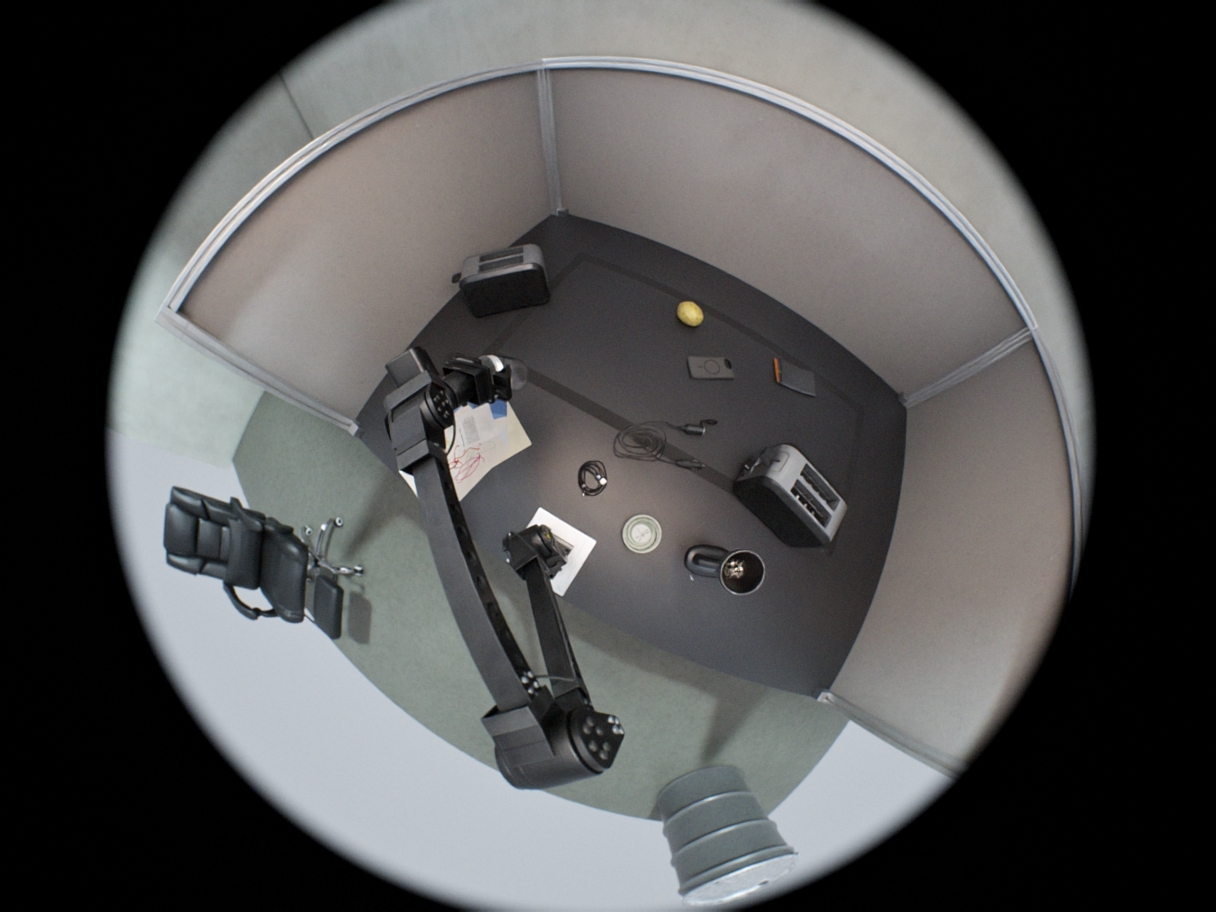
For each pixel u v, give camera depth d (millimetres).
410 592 1305
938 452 586
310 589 1230
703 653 600
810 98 252
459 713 1088
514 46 325
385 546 1373
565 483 727
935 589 393
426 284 767
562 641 317
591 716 182
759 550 680
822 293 777
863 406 816
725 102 378
